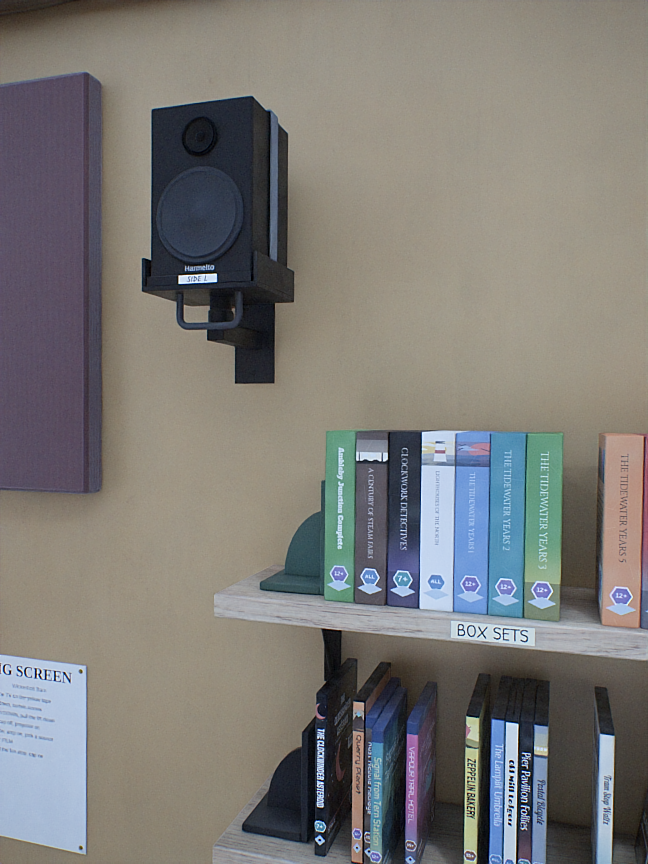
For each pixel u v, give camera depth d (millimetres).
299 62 1008
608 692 907
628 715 901
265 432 1037
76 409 1082
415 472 797
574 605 822
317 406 1013
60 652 1152
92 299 1085
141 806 1115
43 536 1157
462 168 944
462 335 950
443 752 972
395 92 968
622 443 733
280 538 1034
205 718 1078
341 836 889
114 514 1116
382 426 985
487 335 940
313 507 1018
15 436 1116
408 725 810
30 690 1168
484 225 938
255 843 872
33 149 1093
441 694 970
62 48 1123
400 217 971
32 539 1163
